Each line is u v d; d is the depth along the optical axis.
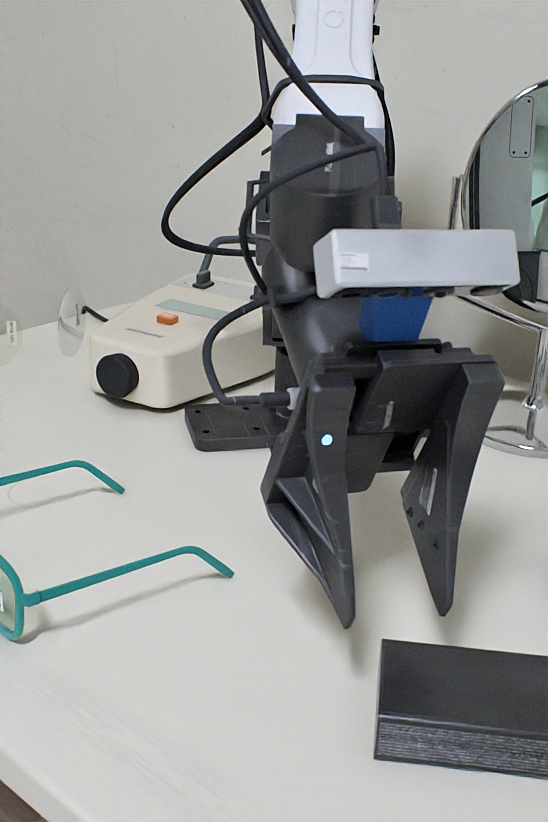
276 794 0.483
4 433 0.829
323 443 0.489
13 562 0.656
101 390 0.889
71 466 0.711
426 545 0.540
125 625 0.599
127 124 1.352
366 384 0.514
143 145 1.343
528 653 0.588
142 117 1.330
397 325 0.496
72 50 1.386
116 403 0.891
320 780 0.492
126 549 0.675
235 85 1.209
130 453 0.804
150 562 0.600
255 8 0.496
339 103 0.621
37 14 1.414
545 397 0.863
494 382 0.500
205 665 0.568
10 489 0.744
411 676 0.521
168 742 0.512
